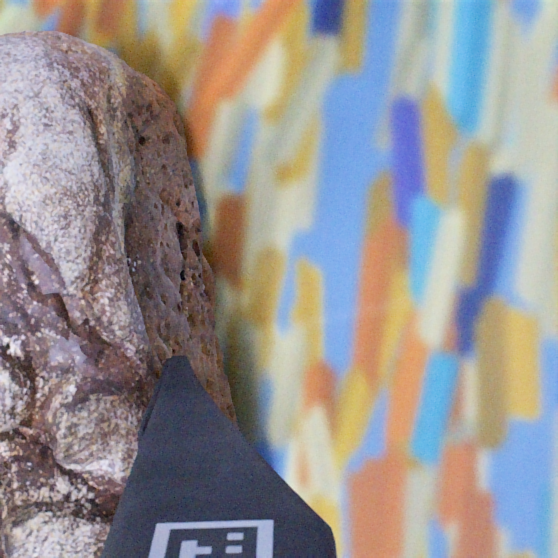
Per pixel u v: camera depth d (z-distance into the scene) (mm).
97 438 286
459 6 348
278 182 371
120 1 384
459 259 355
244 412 382
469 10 348
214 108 376
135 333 296
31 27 395
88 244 290
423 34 353
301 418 375
